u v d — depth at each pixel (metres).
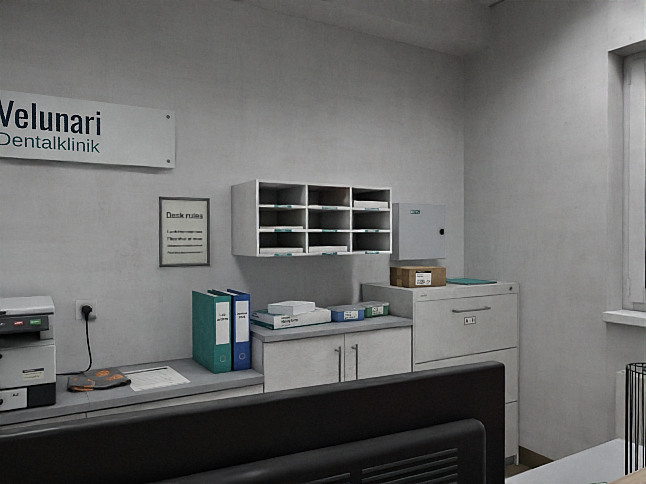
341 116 2.767
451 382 0.436
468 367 0.449
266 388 2.056
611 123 2.445
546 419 2.731
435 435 0.406
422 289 2.510
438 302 2.540
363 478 0.374
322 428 0.383
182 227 2.326
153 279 2.269
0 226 1.973
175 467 0.337
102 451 0.317
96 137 2.116
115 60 2.180
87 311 2.093
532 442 2.809
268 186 2.365
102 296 2.162
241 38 2.470
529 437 2.825
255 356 2.126
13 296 1.997
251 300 2.509
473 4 2.966
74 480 0.311
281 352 2.089
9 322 1.602
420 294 2.480
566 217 2.619
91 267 2.139
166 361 2.275
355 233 2.807
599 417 2.474
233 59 2.450
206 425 0.345
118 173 2.190
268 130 2.547
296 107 2.626
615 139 2.464
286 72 2.595
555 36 2.665
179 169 2.323
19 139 1.976
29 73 2.018
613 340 2.411
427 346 2.506
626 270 2.483
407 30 2.801
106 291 2.170
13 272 1.996
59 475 0.307
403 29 2.787
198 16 2.361
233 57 2.450
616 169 2.471
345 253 2.403
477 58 3.133
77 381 1.908
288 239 2.449
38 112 2.008
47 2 2.047
